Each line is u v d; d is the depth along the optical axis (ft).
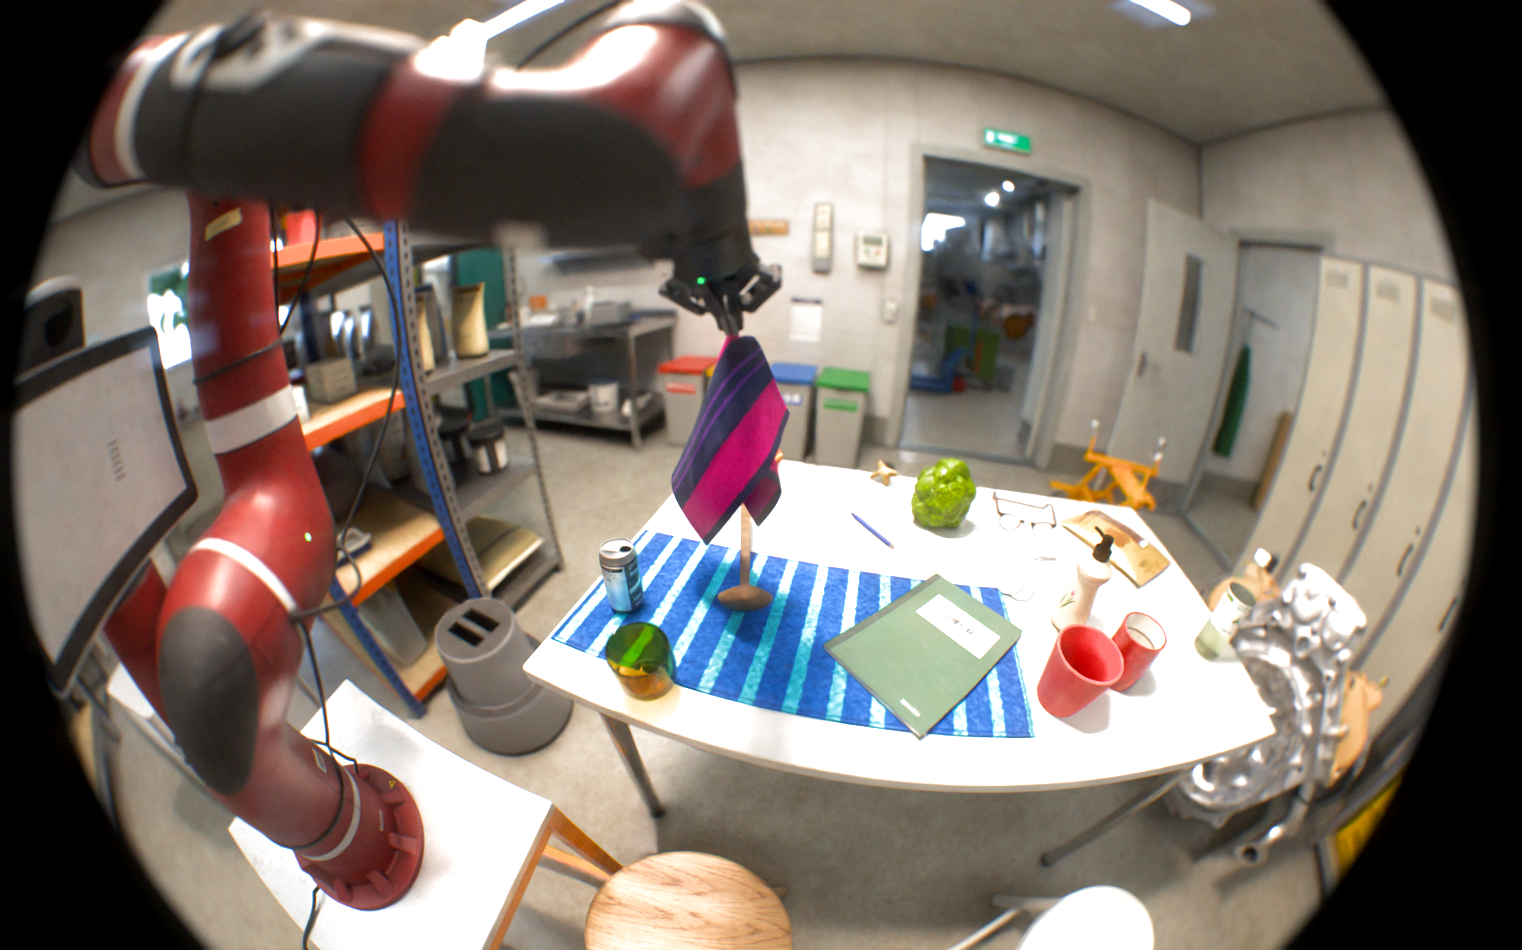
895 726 1.354
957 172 57.432
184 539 3.756
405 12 2.614
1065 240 7.175
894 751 1.263
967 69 5.827
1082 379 7.825
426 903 0.541
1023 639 1.697
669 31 0.454
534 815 1.023
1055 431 8.473
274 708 0.416
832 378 8.372
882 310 8.790
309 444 2.063
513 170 0.356
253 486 0.622
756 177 8.319
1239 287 4.314
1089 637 1.337
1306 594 1.022
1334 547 1.302
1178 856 1.080
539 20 4.369
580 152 0.377
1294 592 1.157
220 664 0.295
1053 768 1.036
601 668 1.618
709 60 0.517
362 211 0.334
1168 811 1.602
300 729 1.973
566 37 5.218
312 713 2.269
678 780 3.014
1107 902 0.691
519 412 10.005
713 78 0.541
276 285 0.692
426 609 4.129
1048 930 0.714
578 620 1.850
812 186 8.087
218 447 0.532
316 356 3.629
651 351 10.819
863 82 6.700
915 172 7.283
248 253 0.492
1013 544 2.369
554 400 10.845
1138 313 6.701
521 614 4.756
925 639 1.729
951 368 14.436
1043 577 2.107
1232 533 5.568
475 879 0.712
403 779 0.970
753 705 1.489
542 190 0.391
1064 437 8.477
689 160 0.531
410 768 1.028
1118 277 6.602
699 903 1.203
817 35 5.716
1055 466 8.786
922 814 2.577
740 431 1.602
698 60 0.491
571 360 11.664
